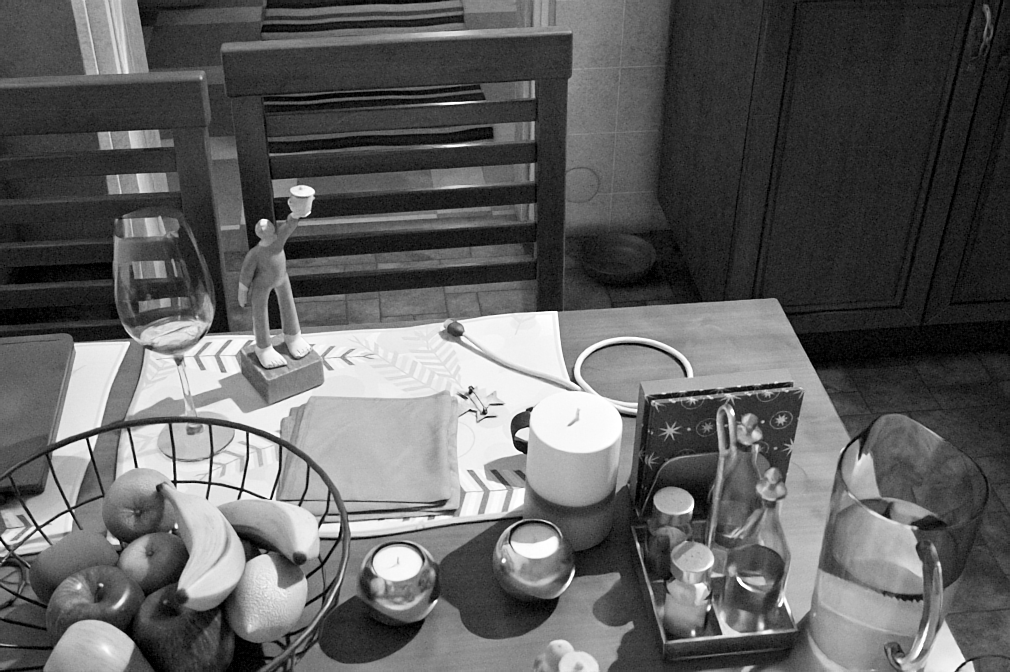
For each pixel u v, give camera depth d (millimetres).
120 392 1180
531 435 971
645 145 2715
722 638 916
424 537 1028
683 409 981
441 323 1269
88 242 1388
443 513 1044
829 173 2153
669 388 987
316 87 1397
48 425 1103
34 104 1294
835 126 2099
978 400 2359
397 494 1052
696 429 996
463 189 1495
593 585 986
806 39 1997
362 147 3163
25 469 1056
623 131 2688
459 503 1057
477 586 984
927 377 2416
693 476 1024
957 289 2339
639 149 2719
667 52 2597
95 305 2591
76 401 1163
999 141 2160
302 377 1168
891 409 2335
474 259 2749
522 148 1479
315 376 1177
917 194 2205
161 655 849
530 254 2768
